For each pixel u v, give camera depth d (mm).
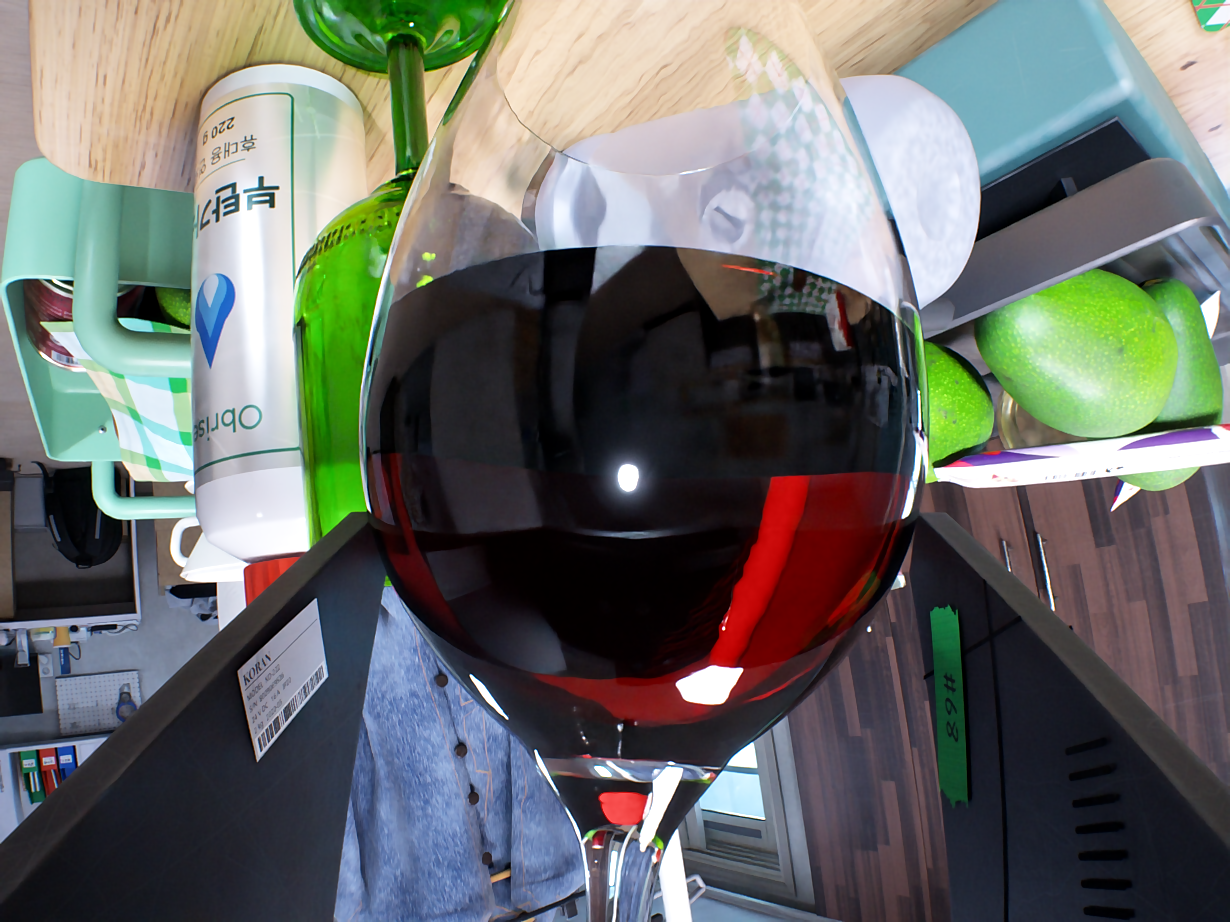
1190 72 299
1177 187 170
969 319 227
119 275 323
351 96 262
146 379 394
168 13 205
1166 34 270
